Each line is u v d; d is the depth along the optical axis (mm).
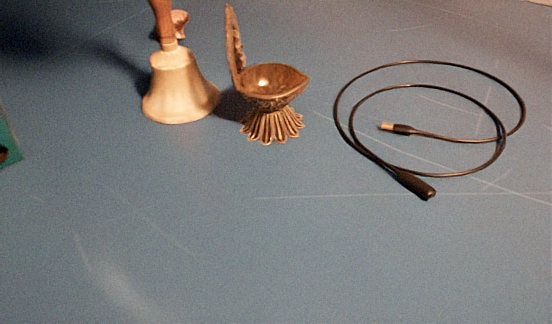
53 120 448
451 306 276
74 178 381
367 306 278
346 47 536
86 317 282
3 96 487
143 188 368
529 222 322
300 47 541
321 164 380
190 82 429
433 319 270
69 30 609
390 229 324
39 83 505
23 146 418
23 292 298
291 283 293
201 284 296
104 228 337
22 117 455
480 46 522
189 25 603
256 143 405
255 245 318
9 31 616
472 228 321
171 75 417
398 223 327
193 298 288
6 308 289
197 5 654
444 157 379
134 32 595
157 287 296
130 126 434
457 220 327
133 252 319
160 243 324
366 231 323
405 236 318
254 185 364
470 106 433
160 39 410
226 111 446
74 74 517
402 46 531
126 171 385
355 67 499
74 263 314
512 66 485
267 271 301
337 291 287
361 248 312
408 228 323
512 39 531
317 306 280
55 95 484
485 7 603
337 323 271
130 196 362
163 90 427
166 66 413
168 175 378
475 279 289
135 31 597
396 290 286
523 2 609
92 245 325
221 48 549
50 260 317
